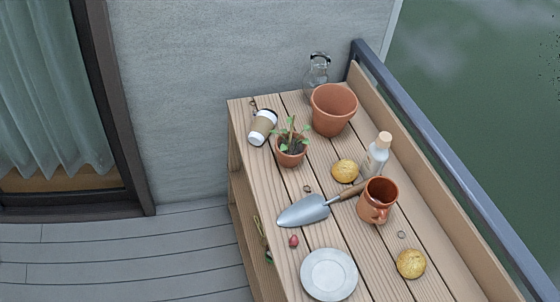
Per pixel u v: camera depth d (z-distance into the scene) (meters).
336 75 1.307
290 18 1.108
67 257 1.121
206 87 1.149
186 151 1.285
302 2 1.090
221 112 1.228
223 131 1.283
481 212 0.657
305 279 0.633
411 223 0.771
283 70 1.211
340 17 1.168
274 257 0.687
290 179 0.881
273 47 1.146
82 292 1.008
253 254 0.984
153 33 0.990
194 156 1.313
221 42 1.076
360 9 1.177
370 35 1.255
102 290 1.037
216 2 1.002
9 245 1.084
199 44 1.055
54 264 1.078
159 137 1.206
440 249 0.702
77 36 0.953
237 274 1.192
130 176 1.267
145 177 1.273
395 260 0.684
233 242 1.316
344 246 0.718
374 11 1.201
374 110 1.070
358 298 0.605
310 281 0.633
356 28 1.215
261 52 1.142
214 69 1.120
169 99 1.129
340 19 1.172
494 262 0.577
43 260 1.078
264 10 1.064
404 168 0.919
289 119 0.922
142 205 1.312
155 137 1.201
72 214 1.298
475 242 0.640
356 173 0.880
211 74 1.127
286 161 0.885
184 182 1.386
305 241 0.728
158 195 1.388
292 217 0.778
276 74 1.211
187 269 1.184
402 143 0.929
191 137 1.252
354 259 0.691
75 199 1.325
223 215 1.426
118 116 1.035
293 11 1.097
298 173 0.899
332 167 0.906
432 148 0.831
